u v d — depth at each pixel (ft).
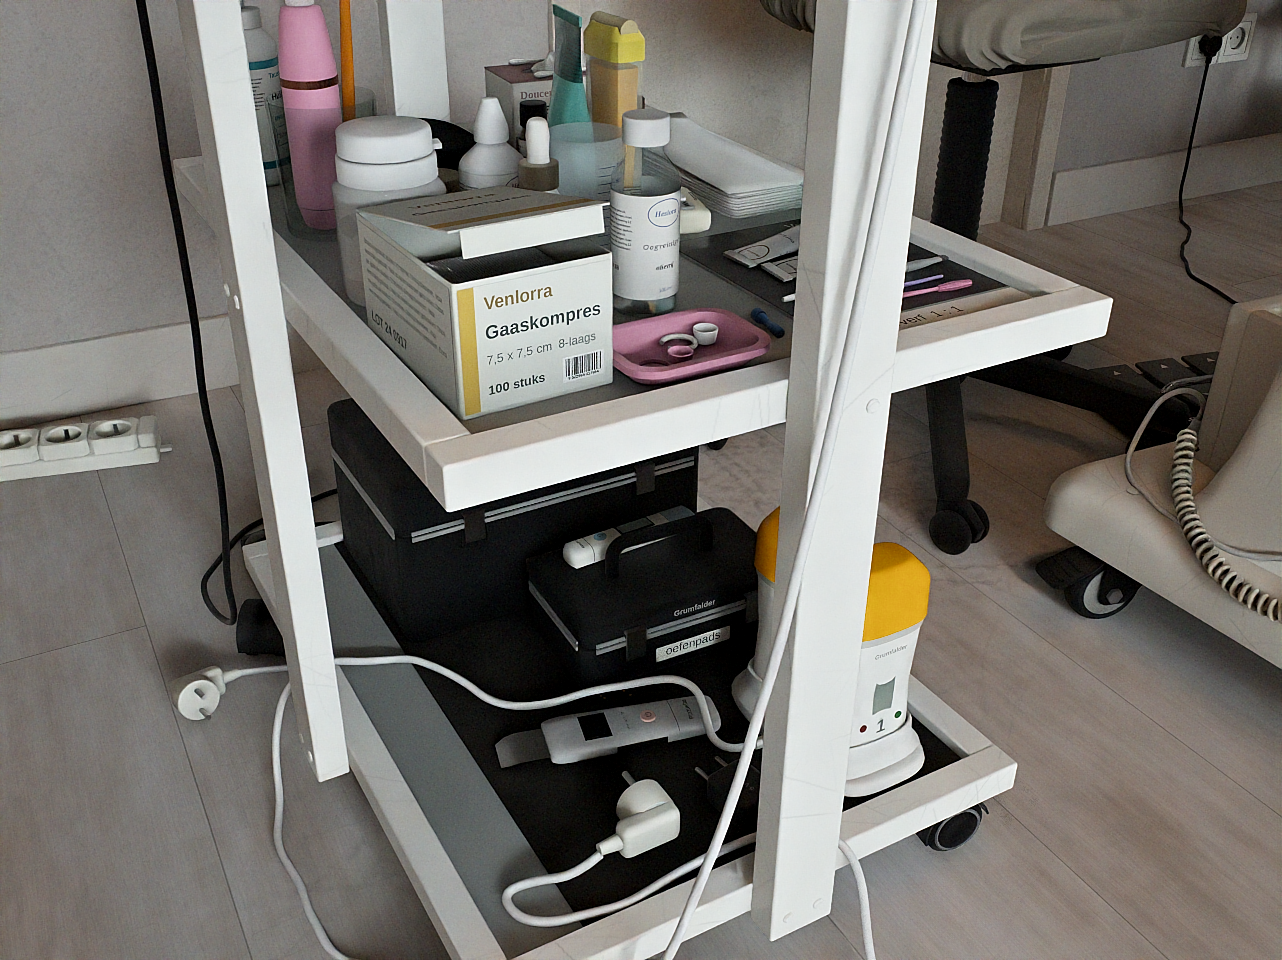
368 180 2.339
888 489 4.806
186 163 3.255
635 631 3.243
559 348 2.076
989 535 4.521
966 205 4.737
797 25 4.424
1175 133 7.799
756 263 2.637
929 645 3.953
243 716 3.643
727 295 2.531
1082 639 3.984
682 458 3.670
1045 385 4.936
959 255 2.693
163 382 5.422
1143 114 7.592
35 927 2.979
